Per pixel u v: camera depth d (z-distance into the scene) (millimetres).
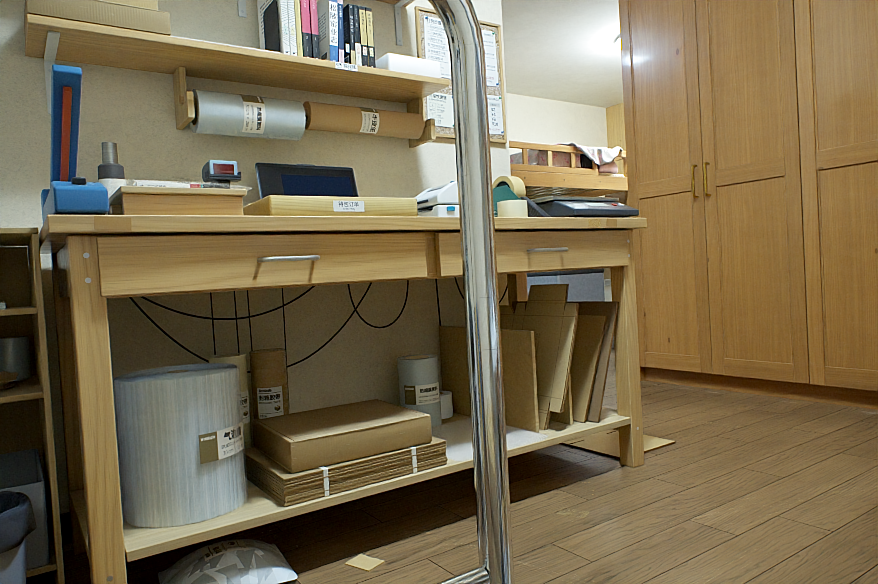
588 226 1832
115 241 1154
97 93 1691
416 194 2257
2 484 1515
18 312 1246
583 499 1737
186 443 1286
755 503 1639
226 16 1886
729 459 2010
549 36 5480
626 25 3343
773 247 2786
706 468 1936
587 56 6058
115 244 1154
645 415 2658
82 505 1445
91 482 1139
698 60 3016
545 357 1939
